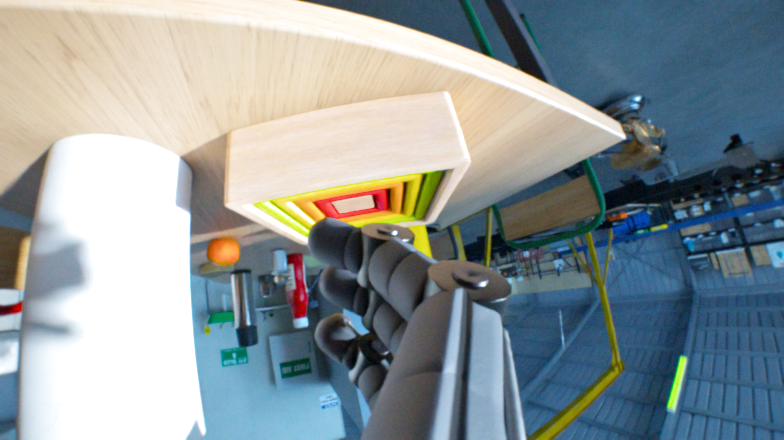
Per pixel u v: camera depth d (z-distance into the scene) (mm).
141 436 113
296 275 678
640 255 6767
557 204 747
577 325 7061
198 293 2191
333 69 141
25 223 876
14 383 974
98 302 117
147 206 152
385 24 137
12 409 938
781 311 3609
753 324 3765
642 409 3726
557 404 4955
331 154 166
